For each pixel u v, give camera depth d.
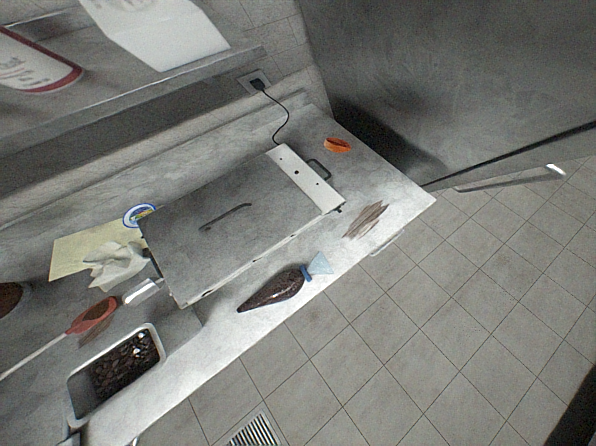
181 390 0.450
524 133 0.315
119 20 0.234
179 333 0.453
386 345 1.111
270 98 0.737
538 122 0.285
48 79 0.251
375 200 0.663
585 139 0.259
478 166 0.489
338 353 1.095
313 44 0.595
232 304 0.526
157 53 0.258
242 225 0.497
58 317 0.513
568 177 1.605
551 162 0.322
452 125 0.425
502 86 0.282
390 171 0.715
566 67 0.215
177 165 0.712
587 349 1.103
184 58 0.281
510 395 1.018
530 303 1.204
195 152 0.710
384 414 0.986
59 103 0.251
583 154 0.276
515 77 0.260
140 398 0.444
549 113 0.264
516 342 1.117
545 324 1.155
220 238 0.482
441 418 0.980
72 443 0.404
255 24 0.494
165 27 0.242
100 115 0.264
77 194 0.577
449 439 0.948
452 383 1.039
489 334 1.134
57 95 0.258
